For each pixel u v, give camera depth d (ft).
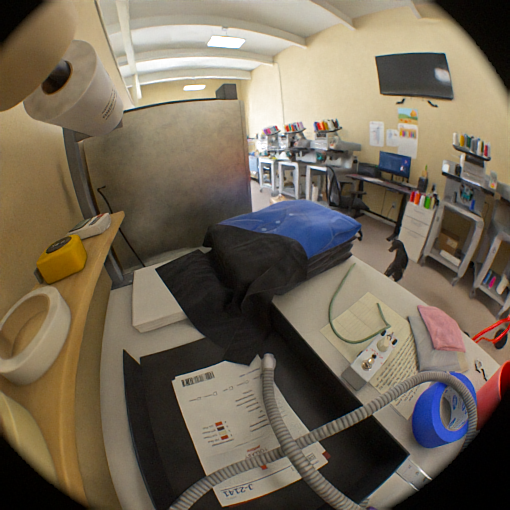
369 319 0.916
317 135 7.949
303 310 1.098
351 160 8.122
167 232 1.958
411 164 5.874
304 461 0.251
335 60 6.697
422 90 3.366
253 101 16.160
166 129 1.505
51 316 0.266
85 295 0.439
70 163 0.902
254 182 18.925
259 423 0.521
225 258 1.252
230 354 0.861
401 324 0.800
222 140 1.787
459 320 2.361
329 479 0.214
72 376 0.219
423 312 0.774
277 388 0.665
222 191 2.040
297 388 0.655
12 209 0.407
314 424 0.476
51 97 0.259
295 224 1.377
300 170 10.268
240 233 1.470
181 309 1.085
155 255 2.000
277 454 0.325
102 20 0.870
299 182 10.601
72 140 0.839
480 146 1.570
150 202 1.744
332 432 0.330
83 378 0.584
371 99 6.294
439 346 0.504
